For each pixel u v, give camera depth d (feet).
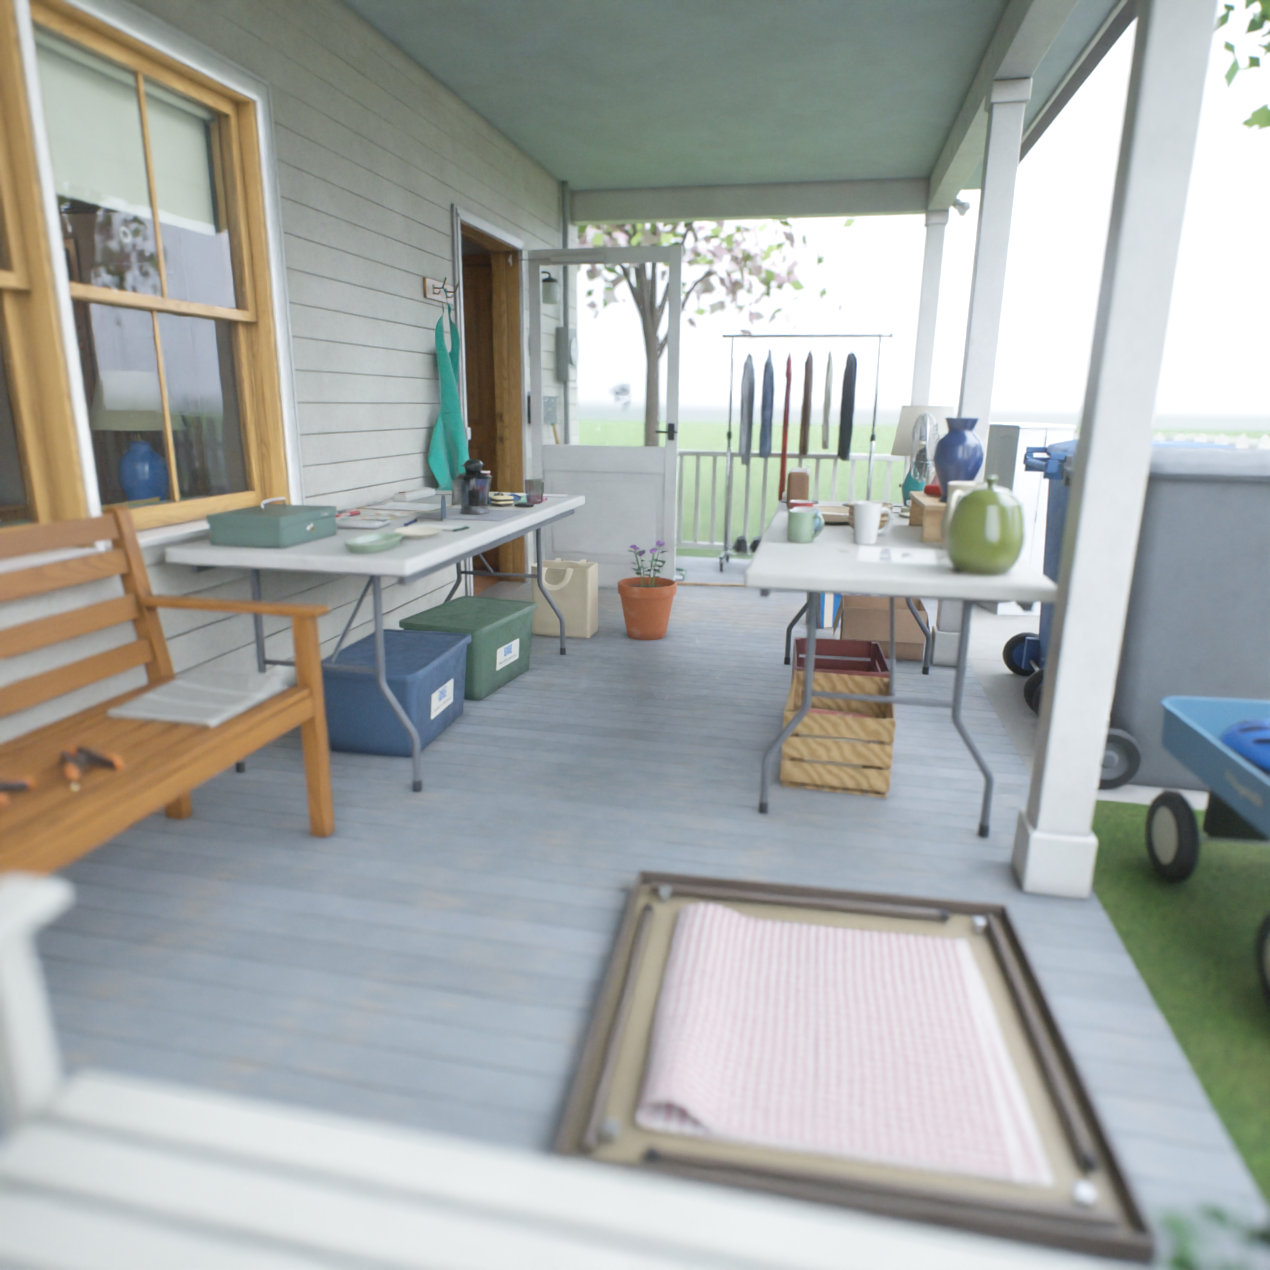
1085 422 6.389
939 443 9.007
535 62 12.663
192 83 8.659
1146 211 5.814
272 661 8.836
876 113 14.697
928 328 19.505
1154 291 5.916
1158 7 5.535
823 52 12.181
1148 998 5.842
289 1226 2.548
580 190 20.284
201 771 6.183
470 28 11.533
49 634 6.769
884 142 16.310
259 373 10.050
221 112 9.152
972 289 12.105
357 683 9.437
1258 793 6.054
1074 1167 4.488
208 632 9.154
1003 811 8.520
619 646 14.129
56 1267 2.431
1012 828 8.179
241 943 6.317
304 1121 2.900
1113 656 6.545
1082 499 6.341
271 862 7.424
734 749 9.971
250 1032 5.431
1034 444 15.794
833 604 15.378
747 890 6.944
